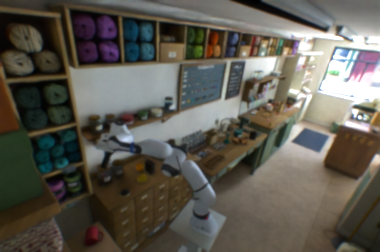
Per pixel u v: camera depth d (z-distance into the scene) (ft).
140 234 5.986
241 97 10.851
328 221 8.835
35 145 3.854
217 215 5.305
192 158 6.827
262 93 11.743
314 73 18.464
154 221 6.302
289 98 15.003
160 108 6.521
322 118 19.084
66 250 1.819
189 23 5.135
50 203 0.851
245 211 8.922
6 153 0.723
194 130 8.600
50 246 1.350
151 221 6.172
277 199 9.775
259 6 2.196
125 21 3.994
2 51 3.011
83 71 4.407
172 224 4.938
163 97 6.505
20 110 3.449
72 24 3.356
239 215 8.693
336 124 17.289
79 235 4.669
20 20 3.357
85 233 4.726
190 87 7.282
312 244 7.750
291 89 15.932
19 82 3.378
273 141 11.843
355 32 8.074
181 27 5.220
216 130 10.111
